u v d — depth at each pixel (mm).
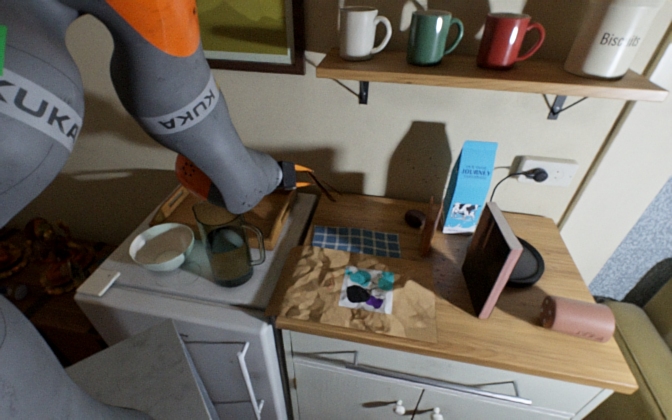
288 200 1011
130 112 473
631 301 1165
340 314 734
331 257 866
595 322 652
